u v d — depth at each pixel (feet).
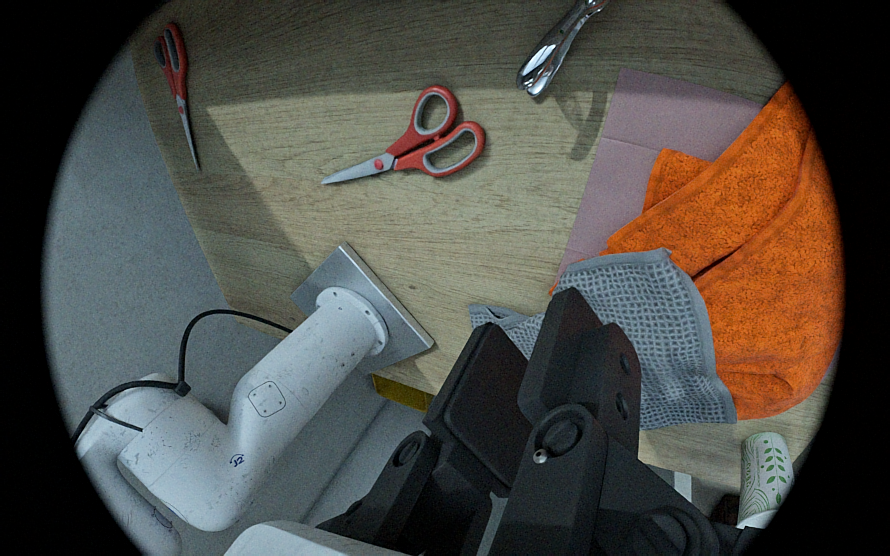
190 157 1.670
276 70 1.176
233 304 2.350
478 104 0.967
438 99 1.007
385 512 0.224
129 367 2.158
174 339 2.447
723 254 0.774
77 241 1.733
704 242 0.792
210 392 2.809
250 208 1.675
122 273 2.031
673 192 0.837
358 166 1.232
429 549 0.266
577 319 0.277
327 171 1.337
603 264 0.979
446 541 0.262
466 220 1.194
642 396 1.148
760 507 0.898
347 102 1.135
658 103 0.778
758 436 1.122
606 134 0.869
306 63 1.114
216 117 1.433
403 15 0.909
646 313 0.937
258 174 1.516
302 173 1.399
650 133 0.822
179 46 1.255
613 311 1.010
